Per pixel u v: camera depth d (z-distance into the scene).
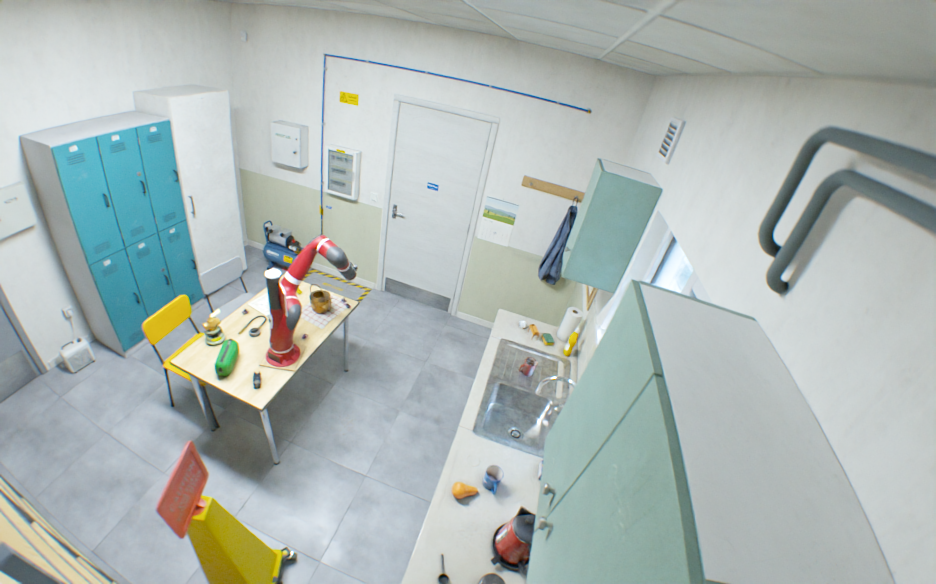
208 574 1.309
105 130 2.018
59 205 1.926
